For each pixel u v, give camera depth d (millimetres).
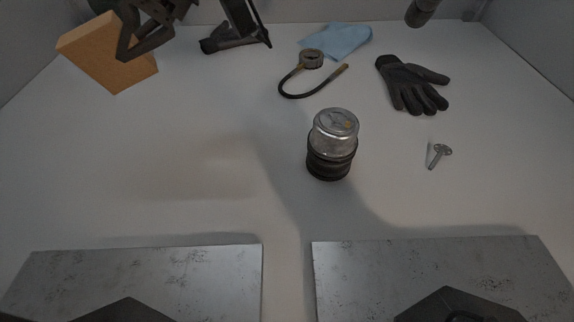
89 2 602
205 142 508
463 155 480
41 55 685
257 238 381
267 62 698
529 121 537
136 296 319
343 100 589
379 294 318
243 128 533
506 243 357
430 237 380
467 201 417
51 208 418
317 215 404
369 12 836
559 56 604
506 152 483
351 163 471
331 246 357
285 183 444
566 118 542
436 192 429
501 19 761
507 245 355
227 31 753
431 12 295
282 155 485
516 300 312
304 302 327
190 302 314
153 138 517
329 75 654
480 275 330
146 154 490
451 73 654
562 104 571
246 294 319
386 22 850
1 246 378
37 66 673
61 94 615
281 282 342
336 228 390
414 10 301
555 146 492
